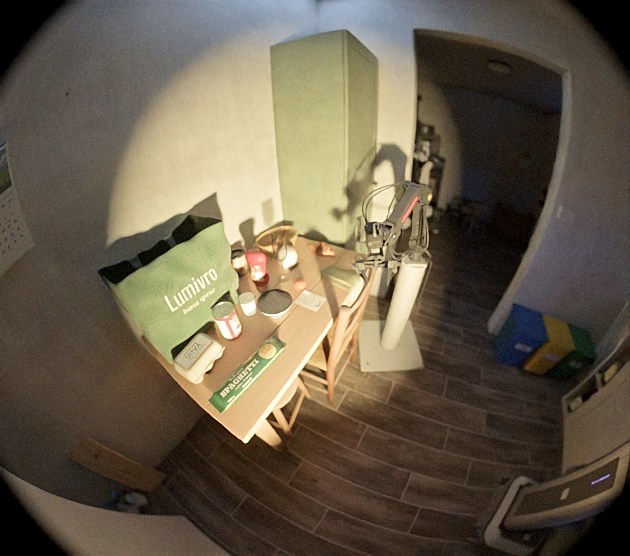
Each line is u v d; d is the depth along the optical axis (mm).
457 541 398
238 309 811
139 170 527
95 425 471
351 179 1027
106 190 449
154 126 504
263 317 777
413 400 1168
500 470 663
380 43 811
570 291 921
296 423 1101
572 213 707
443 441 922
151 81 405
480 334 1510
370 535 555
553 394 907
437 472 782
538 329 1006
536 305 1149
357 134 954
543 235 926
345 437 1025
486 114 2466
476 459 777
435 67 1854
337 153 927
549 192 838
